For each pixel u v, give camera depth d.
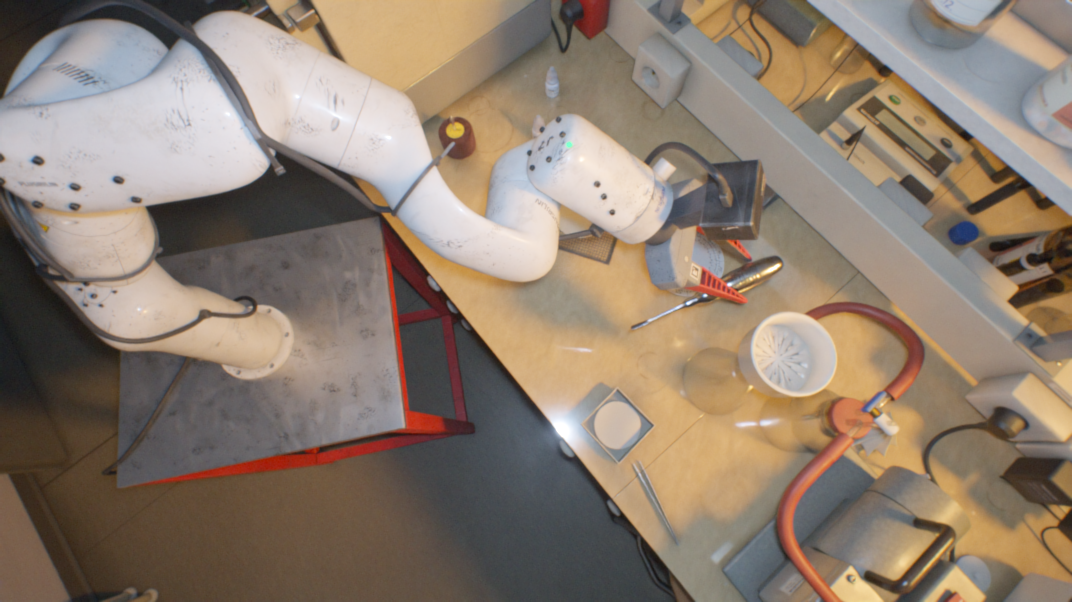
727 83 0.757
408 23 0.728
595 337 0.825
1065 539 0.737
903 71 0.444
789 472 0.766
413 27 0.739
